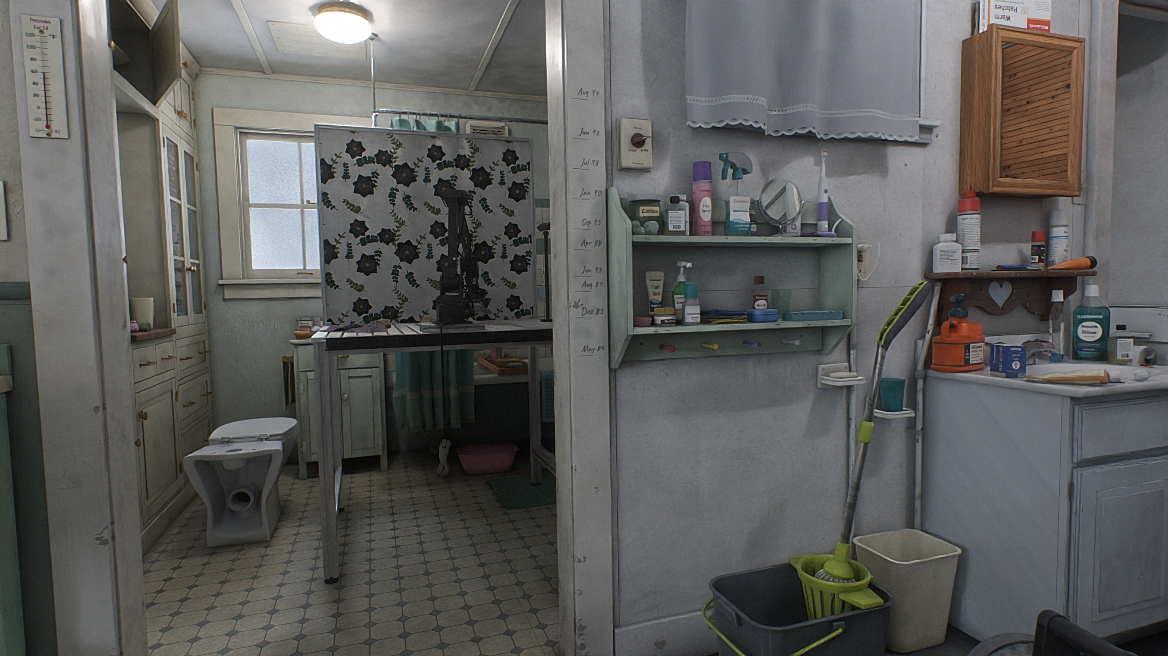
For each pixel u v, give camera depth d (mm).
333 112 3862
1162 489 1654
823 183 1725
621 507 1676
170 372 2990
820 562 1703
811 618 1616
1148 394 1653
